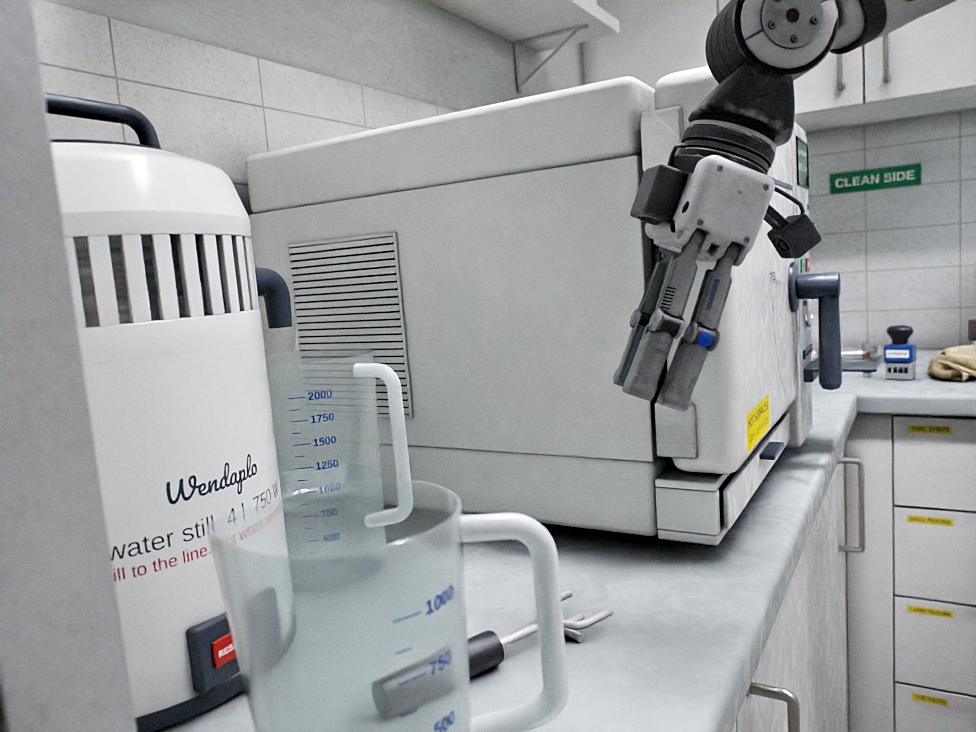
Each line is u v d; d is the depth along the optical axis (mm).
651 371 486
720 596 588
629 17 1746
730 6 486
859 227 1842
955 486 1305
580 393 693
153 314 455
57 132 710
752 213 477
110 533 438
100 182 428
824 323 859
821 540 1084
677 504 660
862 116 1690
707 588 604
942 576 1336
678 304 479
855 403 1311
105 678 282
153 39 799
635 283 651
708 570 638
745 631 533
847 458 1270
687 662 496
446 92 1302
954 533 1316
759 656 551
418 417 795
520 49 1540
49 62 703
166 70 813
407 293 778
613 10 1763
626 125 635
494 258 719
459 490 781
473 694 478
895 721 1412
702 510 649
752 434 675
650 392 489
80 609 273
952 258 1752
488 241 720
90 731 276
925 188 1759
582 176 661
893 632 1399
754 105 479
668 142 614
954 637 1340
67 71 718
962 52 1430
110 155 437
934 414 1285
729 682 475
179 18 835
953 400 1266
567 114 660
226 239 494
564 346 694
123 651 288
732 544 691
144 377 443
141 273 440
